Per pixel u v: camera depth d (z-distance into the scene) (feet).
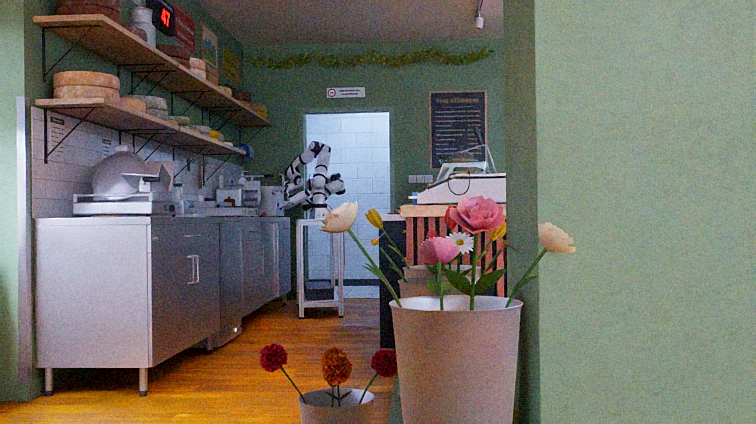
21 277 11.598
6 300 11.619
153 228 11.830
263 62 25.804
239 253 17.380
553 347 3.133
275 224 22.094
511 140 3.980
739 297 3.083
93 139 14.007
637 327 3.110
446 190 8.853
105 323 11.746
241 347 16.235
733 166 3.089
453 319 2.511
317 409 4.537
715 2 3.098
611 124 3.123
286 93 25.946
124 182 13.109
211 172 21.850
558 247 2.738
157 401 11.461
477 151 25.458
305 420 4.617
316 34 24.536
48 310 11.809
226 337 16.276
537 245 3.144
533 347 3.285
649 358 3.106
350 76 25.800
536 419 3.226
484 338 2.527
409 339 2.605
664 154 3.108
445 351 2.528
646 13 3.117
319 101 25.866
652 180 3.110
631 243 3.114
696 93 3.101
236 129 24.961
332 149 30.943
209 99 19.716
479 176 8.815
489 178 8.832
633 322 3.111
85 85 11.995
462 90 25.470
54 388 12.368
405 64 25.460
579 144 3.131
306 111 25.894
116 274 11.739
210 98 19.557
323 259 30.936
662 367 3.102
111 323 11.739
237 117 23.230
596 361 3.120
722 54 3.095
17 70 11.633
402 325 2.630
